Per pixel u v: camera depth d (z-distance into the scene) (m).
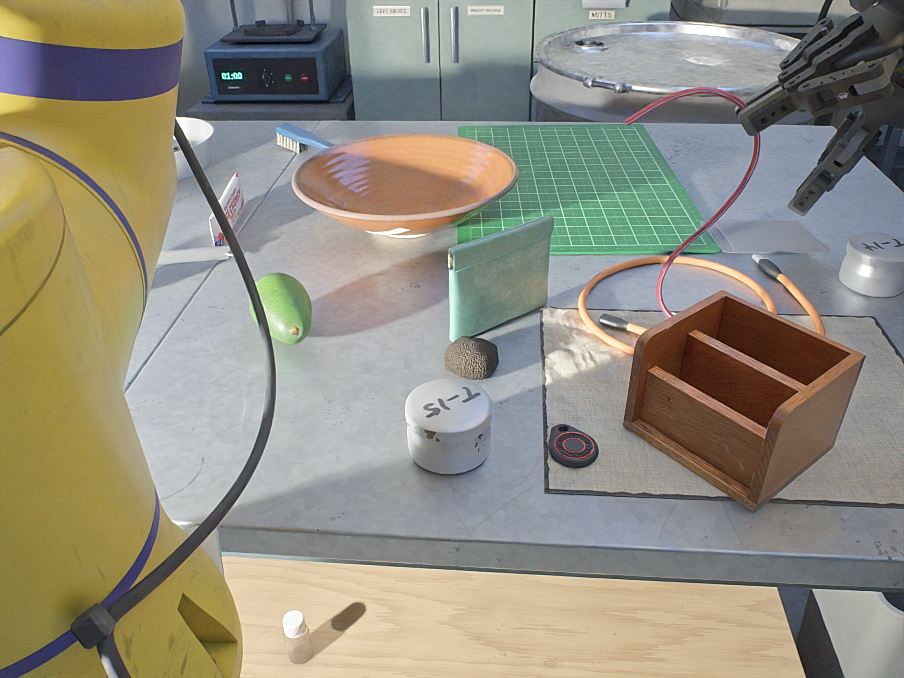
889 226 0.885
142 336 0.721
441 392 0.562
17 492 0.262
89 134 0.372
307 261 0.842
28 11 0.329
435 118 2.529
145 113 0.394
